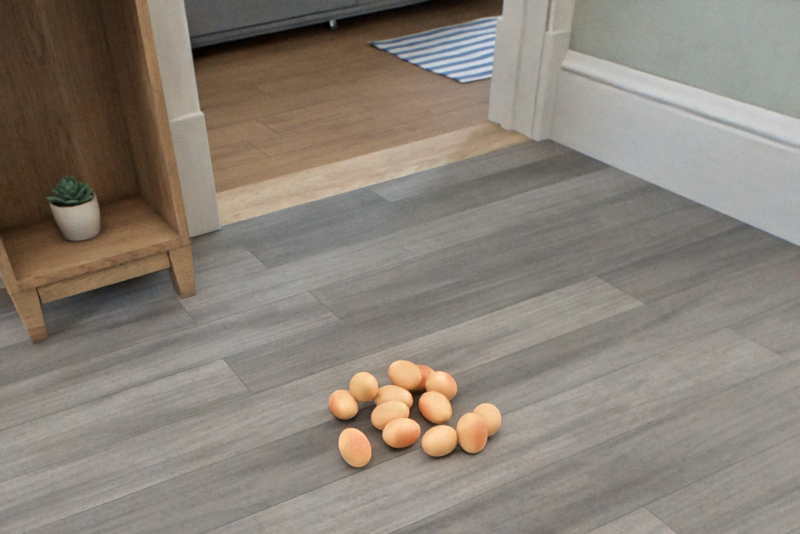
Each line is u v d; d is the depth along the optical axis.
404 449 1.111
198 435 1.164
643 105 1.647
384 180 1.803
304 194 1.764
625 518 0.986
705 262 1.437
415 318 1.362
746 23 1.414
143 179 1.464
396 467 1.084
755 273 1.397
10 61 1.297
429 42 2.593
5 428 1.208
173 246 1.391
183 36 1.418
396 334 1.329
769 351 1.224
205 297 1.464
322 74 2.429
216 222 1.655
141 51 1.191
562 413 1.146
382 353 1.290
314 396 1.216
